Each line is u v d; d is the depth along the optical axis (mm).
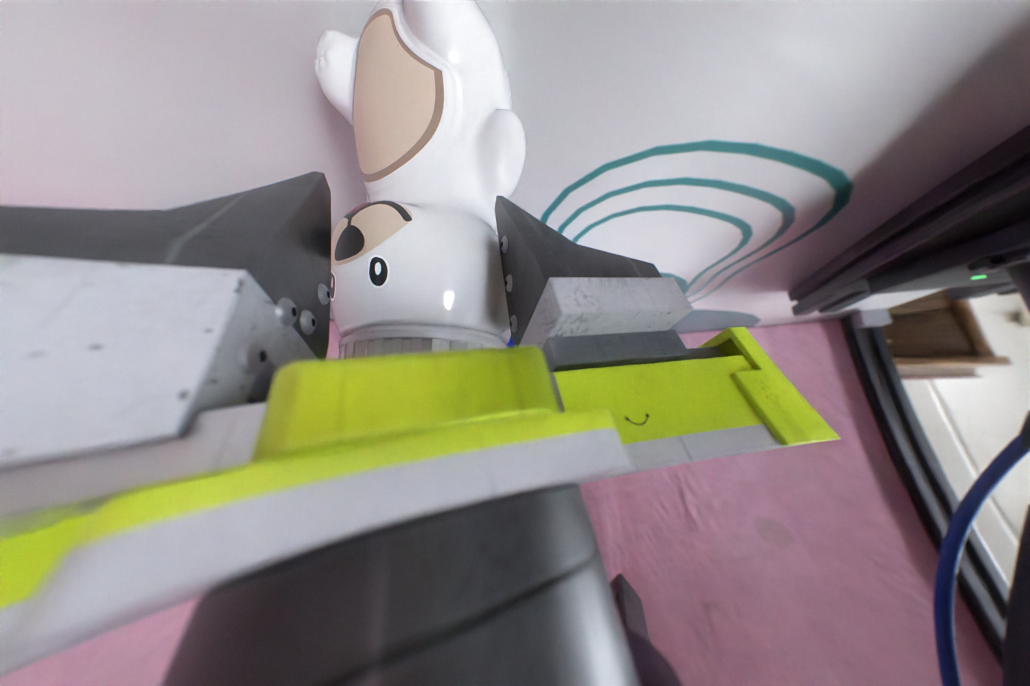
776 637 615
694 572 675
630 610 270
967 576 530
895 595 572
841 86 178
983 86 193
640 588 711
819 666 597
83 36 161
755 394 76
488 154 119
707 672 651
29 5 155
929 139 221
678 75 161
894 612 572
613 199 246
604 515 765
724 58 157
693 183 234
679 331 737
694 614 668
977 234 249
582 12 136
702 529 675
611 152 201
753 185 241
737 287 452
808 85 175
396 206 99
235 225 63
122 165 229
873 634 578
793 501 631
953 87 190
